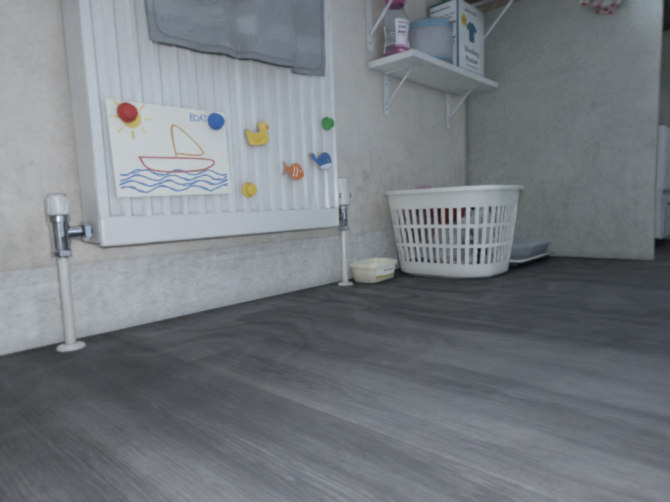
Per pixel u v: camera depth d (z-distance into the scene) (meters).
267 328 0.774
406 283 1.159
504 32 1.636
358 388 0.506
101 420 0.454
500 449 0.373
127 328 0.814
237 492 0.330
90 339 0.752
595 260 1.446
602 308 0.827
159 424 0.440
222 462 0.369
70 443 0.412
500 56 1.653
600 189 1.484
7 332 0.692
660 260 1.394
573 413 0.431
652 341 0.633
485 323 0.754
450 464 0.354
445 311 0.846
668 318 0.746
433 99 1.582
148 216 0.761
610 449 0.368
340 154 1.242
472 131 1.748
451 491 0.321
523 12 1.588
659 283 1.038
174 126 0.788
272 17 0.835
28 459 0.388
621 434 0.391
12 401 0.512
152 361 0.627
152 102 0.766
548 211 1.595
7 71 0.694
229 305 0.974
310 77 1.027
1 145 0.691
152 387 0.534
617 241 1.467
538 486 0.324
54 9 0.736
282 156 0.970
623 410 0.434
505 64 1.644
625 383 0.495
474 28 1.550
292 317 0.845
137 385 0.542
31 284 0.714
